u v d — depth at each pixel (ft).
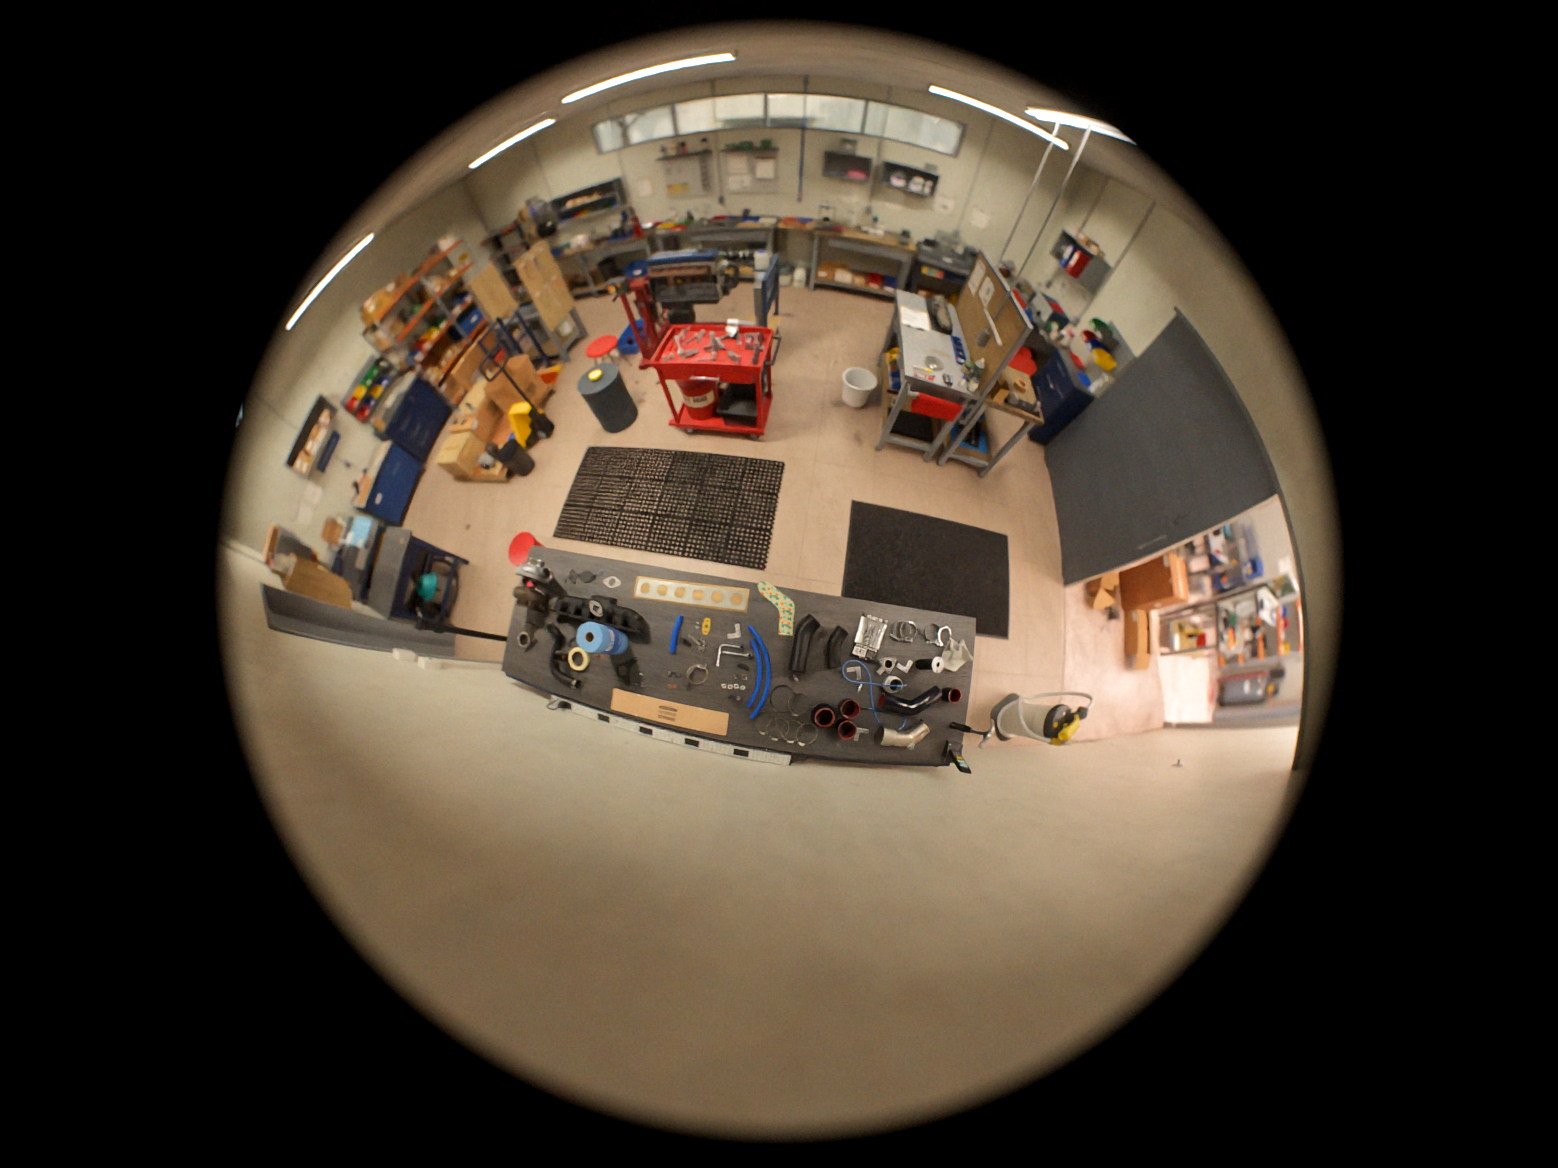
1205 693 6.781
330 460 4.302
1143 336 3.733
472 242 5.950
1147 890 0.639
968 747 6.826
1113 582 7.092
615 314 10.599
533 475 8.587
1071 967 0.428
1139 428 4.699
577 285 10.604
